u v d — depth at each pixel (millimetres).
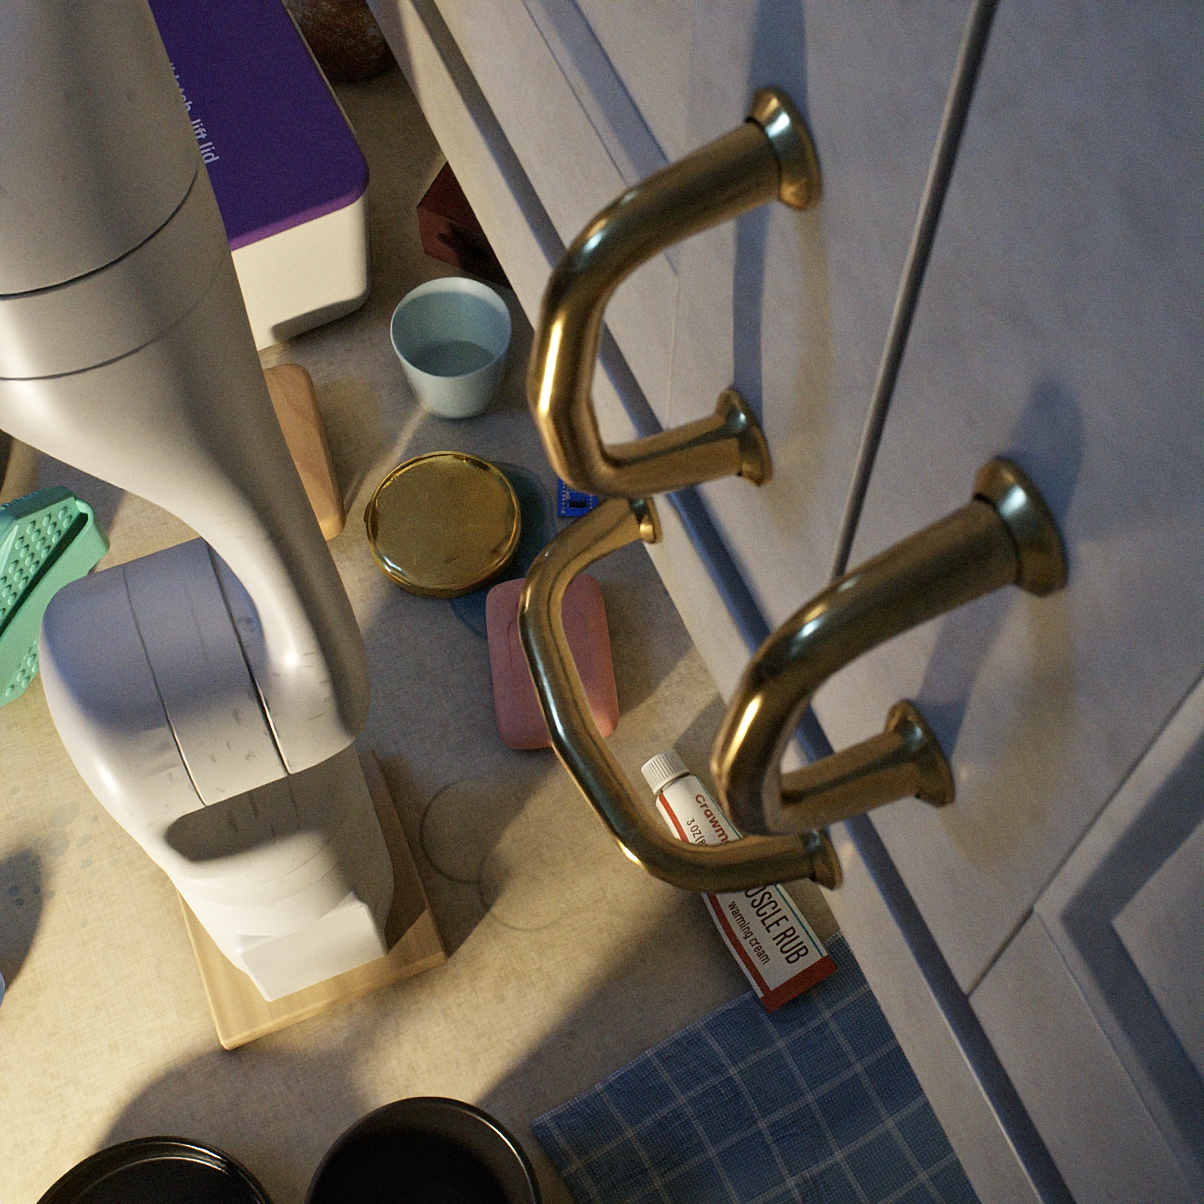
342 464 1072
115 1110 898
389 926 927
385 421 1087
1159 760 261
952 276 263
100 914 943
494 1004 927
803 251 315
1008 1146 385
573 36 416
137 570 669
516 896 954
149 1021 918
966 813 344
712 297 374
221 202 1006
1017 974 352
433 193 1105
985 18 230
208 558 667
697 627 478
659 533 475
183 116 520
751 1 295
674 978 936
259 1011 905
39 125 469
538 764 988
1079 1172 361
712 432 377
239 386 569
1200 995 288
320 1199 812
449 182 1109
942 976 398
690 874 431
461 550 1033
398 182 1171
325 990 911
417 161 1179
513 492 1052
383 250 1145
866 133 272
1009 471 265
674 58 364
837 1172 893
